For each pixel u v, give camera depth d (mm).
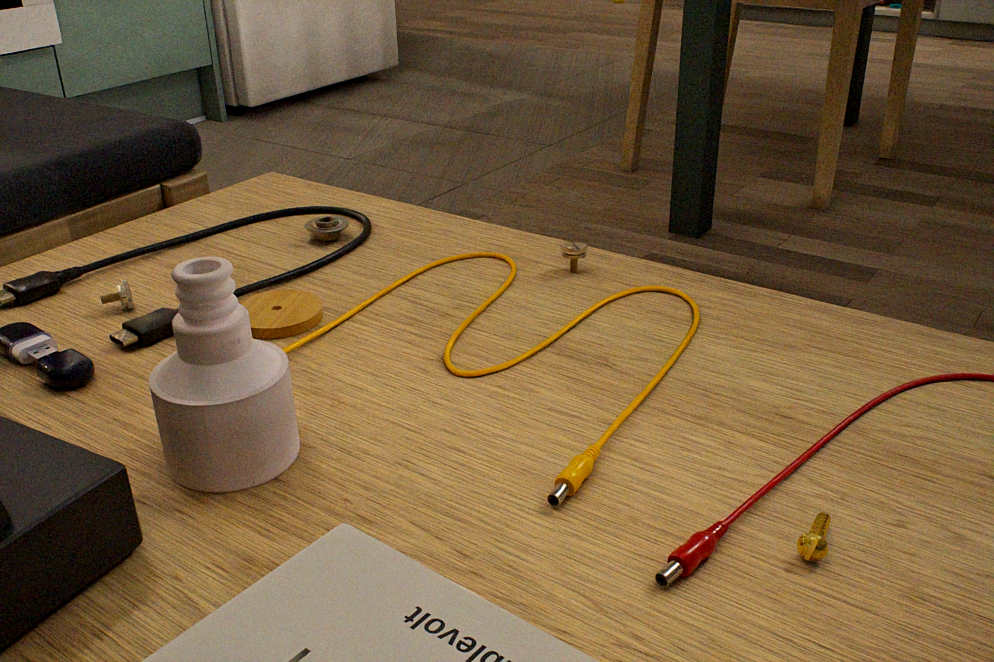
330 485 380
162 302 535
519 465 389
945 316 1428
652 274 555
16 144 684
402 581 261
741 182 1995
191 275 354
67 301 539
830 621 309
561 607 317
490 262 576
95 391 449
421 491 375
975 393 431
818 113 2472
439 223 636
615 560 337
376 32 2782
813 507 361
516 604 319
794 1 1727
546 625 310
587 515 360
